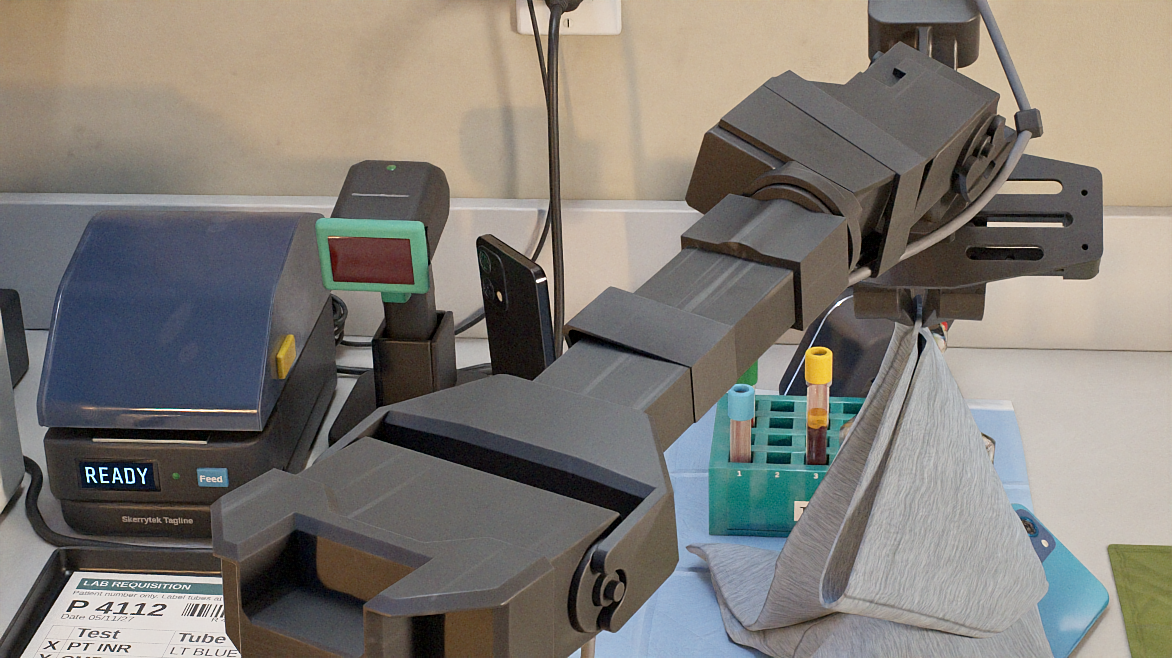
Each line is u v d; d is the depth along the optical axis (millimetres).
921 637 1064
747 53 1443
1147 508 1290
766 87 774
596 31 1442
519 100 1474
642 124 1472
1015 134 853
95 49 1491
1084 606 1173
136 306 1280
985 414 1400
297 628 558
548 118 1361
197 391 1252
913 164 756
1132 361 1469
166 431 1269
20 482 1338
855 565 1018
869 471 1015
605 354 669
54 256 1538
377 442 629
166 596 1221
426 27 1459
